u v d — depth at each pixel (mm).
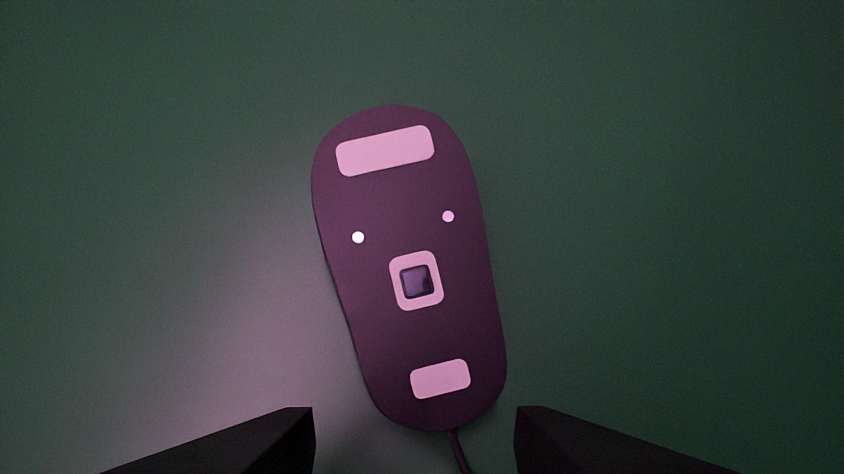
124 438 176
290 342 187
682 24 230
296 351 186
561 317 195
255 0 218
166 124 203
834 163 219
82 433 175
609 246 203
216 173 199
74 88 203
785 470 188
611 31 226
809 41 232
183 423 178
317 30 217
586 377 191
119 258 189
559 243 202
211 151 201
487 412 186
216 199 197
